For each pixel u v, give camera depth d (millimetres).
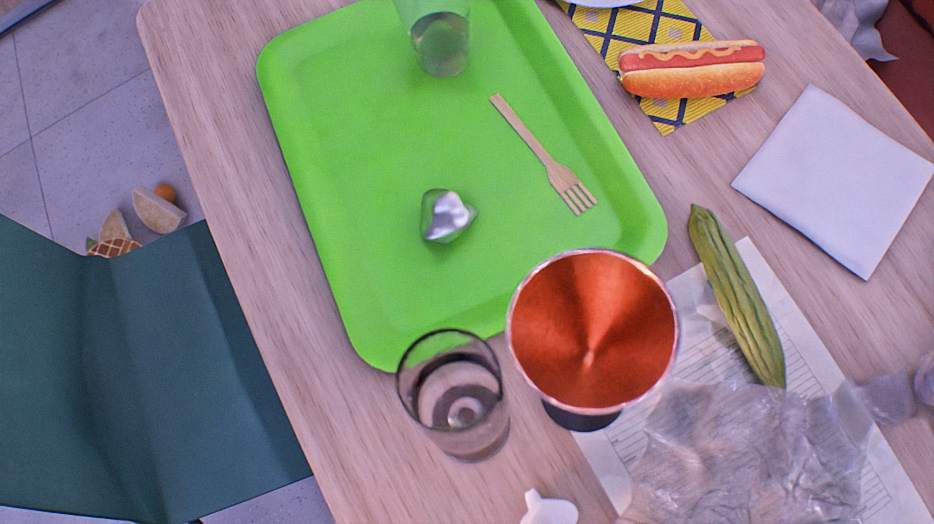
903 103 1090
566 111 783
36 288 934
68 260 1013
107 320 1042
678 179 751
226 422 997
